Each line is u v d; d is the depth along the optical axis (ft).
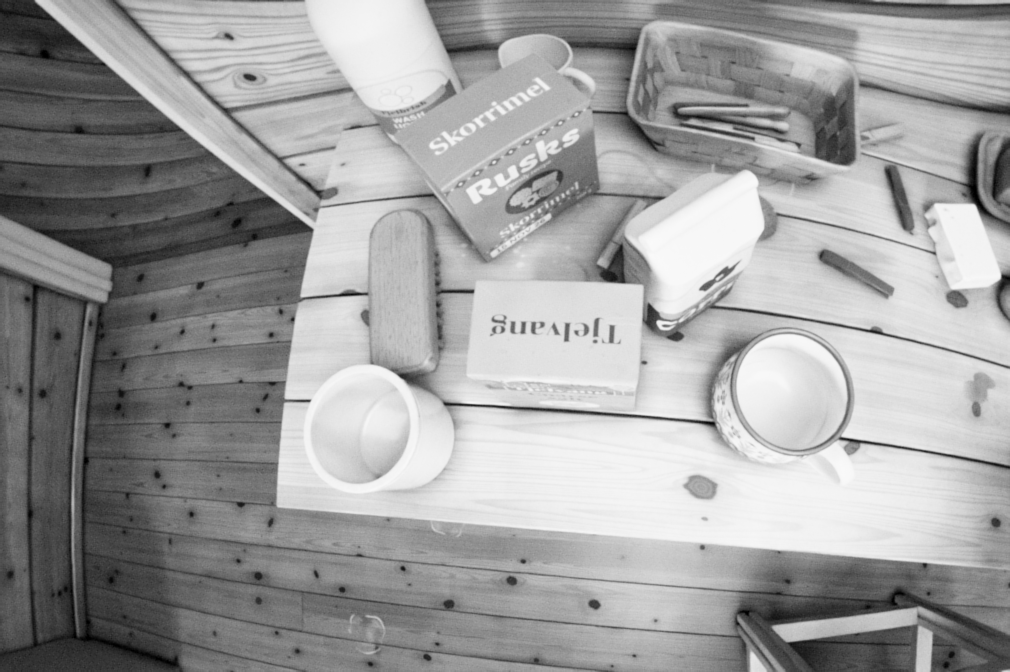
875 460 1.591
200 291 4.051
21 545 3.647
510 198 1.328
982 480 1.571
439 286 1.621
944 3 1.156
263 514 4.157
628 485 1.637
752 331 1.583
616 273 1.591
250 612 4.228
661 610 4.042
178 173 3.974
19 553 3.633
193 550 4.224
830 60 1.237
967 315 1.529
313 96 1.758
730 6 1.254
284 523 4.151
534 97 1.081
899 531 1.602
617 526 1.648
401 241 1.460
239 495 4.158
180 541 4.227
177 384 4.124
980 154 1.407
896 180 1.465
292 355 1.661
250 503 4.162
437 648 4.153
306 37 1.422
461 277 1.615
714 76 1.434
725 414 1.420
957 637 2.940
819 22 1.257
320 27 0.989
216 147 1.988
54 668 3.428
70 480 4.146
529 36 1.328
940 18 1.194
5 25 3.952
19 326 3.460
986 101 1.421
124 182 4.009
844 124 1.316
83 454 4.218
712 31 1.245
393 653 4.177
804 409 1.556
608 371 1.126
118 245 4.062
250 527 4.172
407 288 1.470
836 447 1.308
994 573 3.875
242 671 4.277
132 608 4.322
